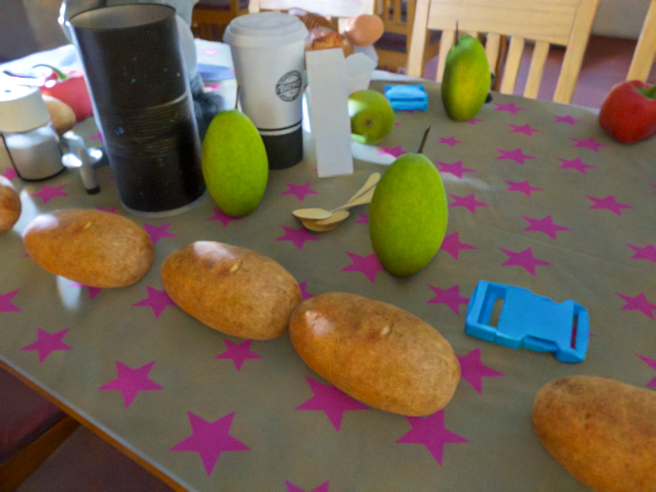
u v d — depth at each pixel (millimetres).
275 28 564
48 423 749
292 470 342
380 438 359
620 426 294
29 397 753
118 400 391
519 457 344
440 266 504
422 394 337
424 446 353
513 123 759
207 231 563
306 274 501
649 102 646
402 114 796
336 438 360
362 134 657
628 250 515
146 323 454
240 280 405
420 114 794
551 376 396
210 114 709
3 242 559
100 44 477
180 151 559
